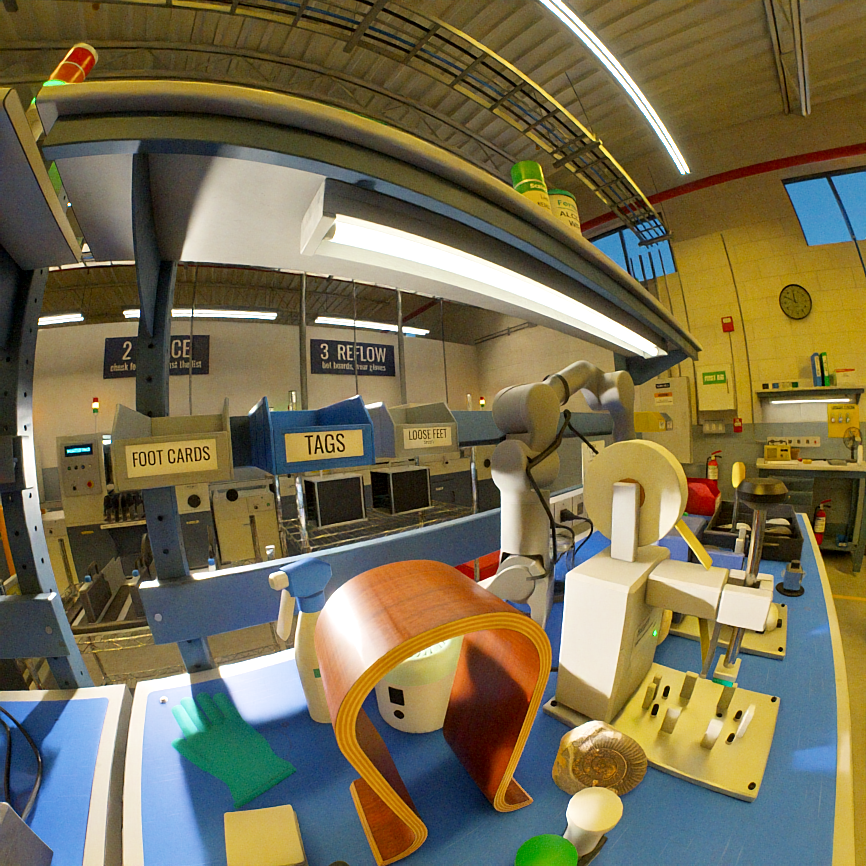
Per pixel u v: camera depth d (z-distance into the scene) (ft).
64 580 5.507
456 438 1.562
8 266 0.599
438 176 1.008
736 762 0.536
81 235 8.464
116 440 0.655
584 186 11.033
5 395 0.818
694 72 3.913
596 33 2.675
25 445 0.831
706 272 8.143
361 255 1.385
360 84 6.130
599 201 10.698
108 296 14.755
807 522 2.338
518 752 0.636
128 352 8.503
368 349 14.036
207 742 0.875
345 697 0.464
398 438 1.376
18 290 0.734
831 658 0.712
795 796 0.290
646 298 2.142
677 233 8.590
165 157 0.629
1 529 2.221
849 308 4.377
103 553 6.128
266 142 0.648
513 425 1.350
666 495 0.998
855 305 4.171
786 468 5.808
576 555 2.813
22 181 0.343
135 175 0.545
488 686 0.777
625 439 1.776
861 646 2.197
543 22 3.798
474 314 17.626
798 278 5.596
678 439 9.544
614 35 3.696
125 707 0.957
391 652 0.495
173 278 1.332
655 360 3.916
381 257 1.446
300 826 0.607
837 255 4.202
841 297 4.519
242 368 11.041
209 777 0.717
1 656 0.590
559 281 1.811
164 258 1.204
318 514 4.038
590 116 7.279
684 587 0.844
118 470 0.659
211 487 8.592
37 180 0.388
